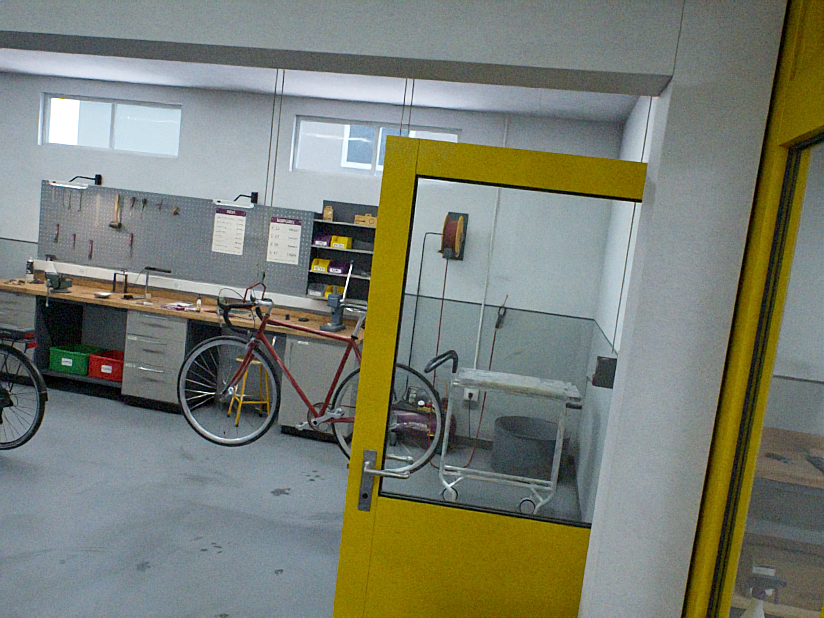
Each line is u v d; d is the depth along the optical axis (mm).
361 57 1714
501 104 5111
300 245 5897
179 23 1782
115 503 3871
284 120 5849
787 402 3537
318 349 5306
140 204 6182
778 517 3593
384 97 5381
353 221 5779
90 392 5997
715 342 1574
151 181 6158
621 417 1632
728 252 1552
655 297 1593
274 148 5889
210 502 4035
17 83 6359
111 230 6266
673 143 1556
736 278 1553
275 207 5916
